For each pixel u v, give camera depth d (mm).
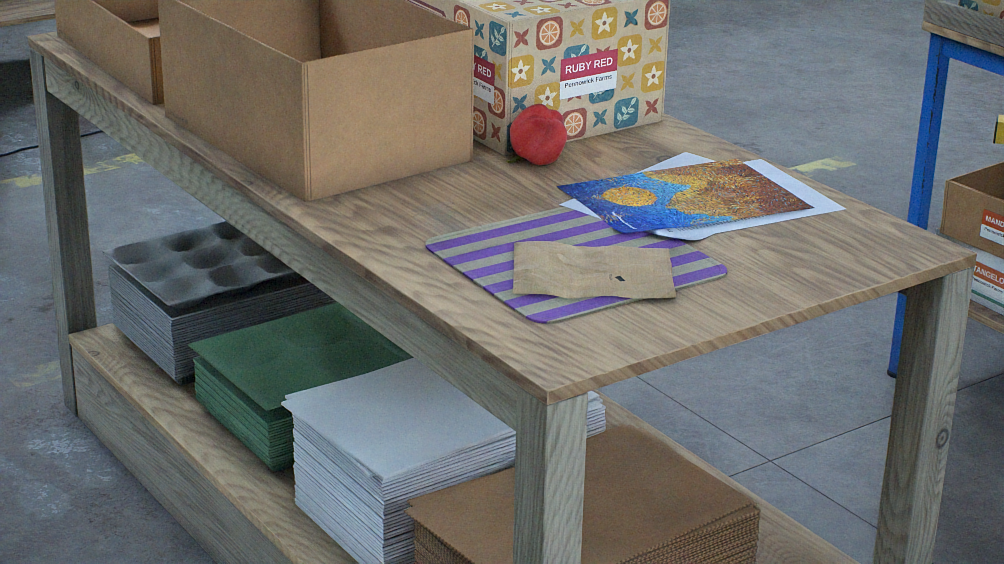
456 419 2627
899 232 2377
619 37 2650
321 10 2832
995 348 3707
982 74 5377
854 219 2415
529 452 2017
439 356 2148
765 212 2424
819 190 2509
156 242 3254
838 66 5424
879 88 5240
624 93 2696
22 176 4486
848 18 5895
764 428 3383
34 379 3509
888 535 2500
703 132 2718
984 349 3702
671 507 2428
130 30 2797
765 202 2459
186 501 2989
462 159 2578
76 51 3027
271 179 2501
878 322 3810
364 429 2596
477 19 2589
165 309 3068
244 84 2497
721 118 4976
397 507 2540
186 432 2972
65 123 3140
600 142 2670
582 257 2272
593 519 2397
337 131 2426
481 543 2339
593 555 2318
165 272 3179
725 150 2648
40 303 3822
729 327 2107
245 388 2844
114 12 3141
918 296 2344
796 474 3231
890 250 2322
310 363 2916
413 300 2162
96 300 3840
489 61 2587
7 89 5092
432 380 2737
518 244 2287
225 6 2730
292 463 2868
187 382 3120
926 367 2362
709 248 2317
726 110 5038
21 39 5525
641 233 2349
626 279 2203
